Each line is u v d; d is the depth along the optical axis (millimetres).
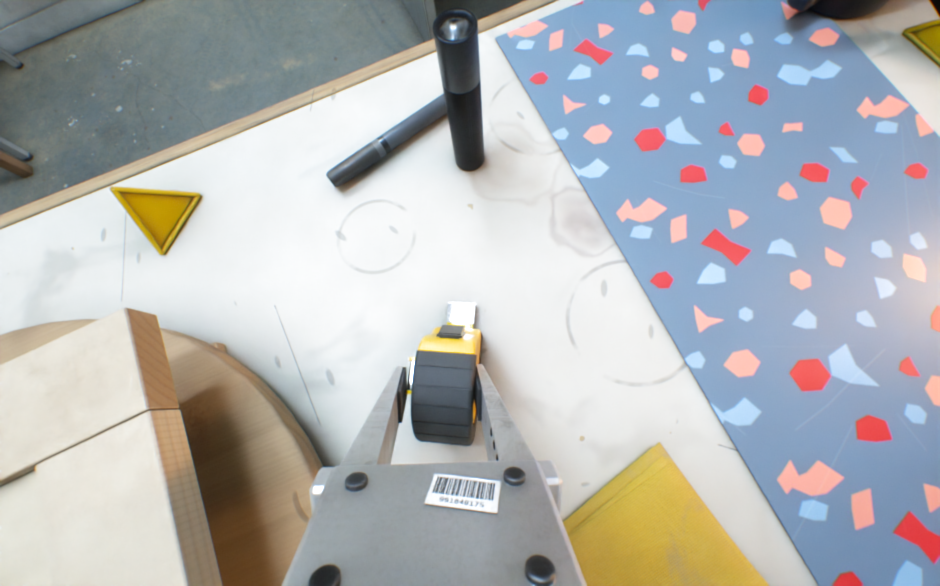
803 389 252
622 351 271
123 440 178
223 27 1607
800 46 317
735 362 260
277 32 1572
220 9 1635
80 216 345
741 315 267
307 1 1600
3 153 1419
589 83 328
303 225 321
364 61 1490
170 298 316
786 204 285
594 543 239
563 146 315
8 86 1635
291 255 315
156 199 314
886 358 252
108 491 173
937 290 259
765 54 319
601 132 315
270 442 240
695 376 260
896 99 297
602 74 329
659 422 257
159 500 170
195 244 327
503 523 89
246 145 348
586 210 300
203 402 251
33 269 336
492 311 287
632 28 339
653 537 236
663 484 243
